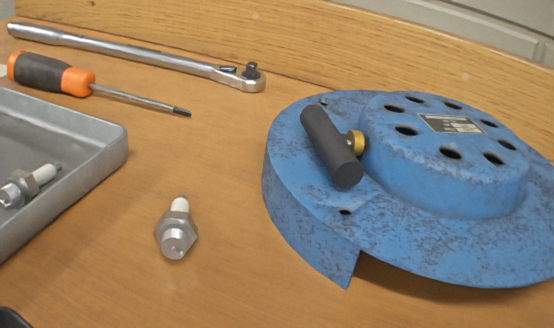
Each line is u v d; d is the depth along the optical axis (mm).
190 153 347
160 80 459
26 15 626
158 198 296
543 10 381
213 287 237
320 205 256
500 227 256
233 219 288
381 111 305
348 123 350
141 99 393
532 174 321
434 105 327
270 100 447
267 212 298
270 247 270
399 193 272
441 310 238
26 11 623
